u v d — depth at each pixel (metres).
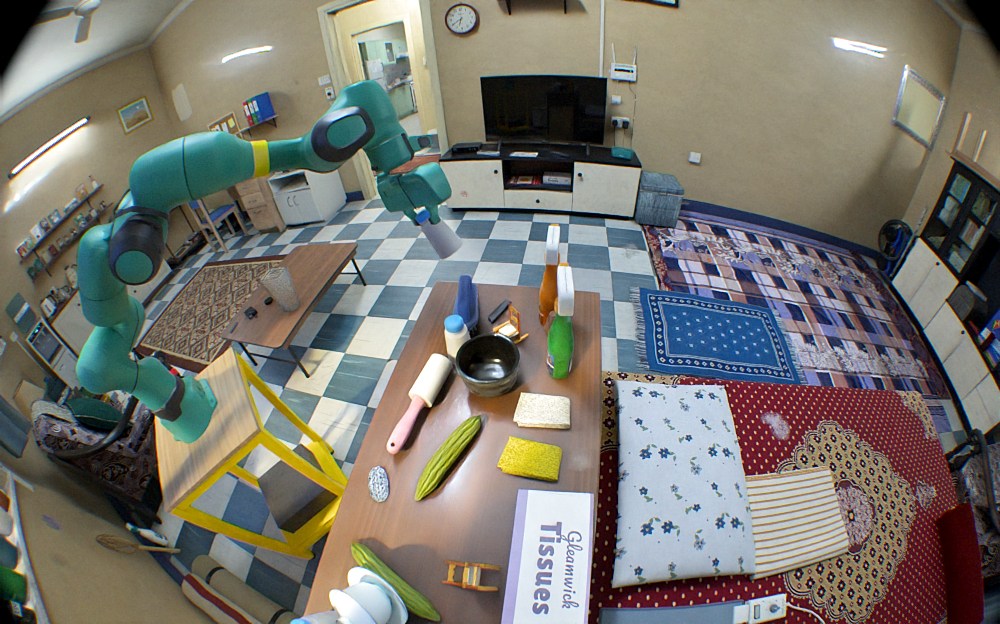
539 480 0.532
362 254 2.438
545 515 0.428
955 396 0.962
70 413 0.646
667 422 0.801
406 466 0.559
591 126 2.173
